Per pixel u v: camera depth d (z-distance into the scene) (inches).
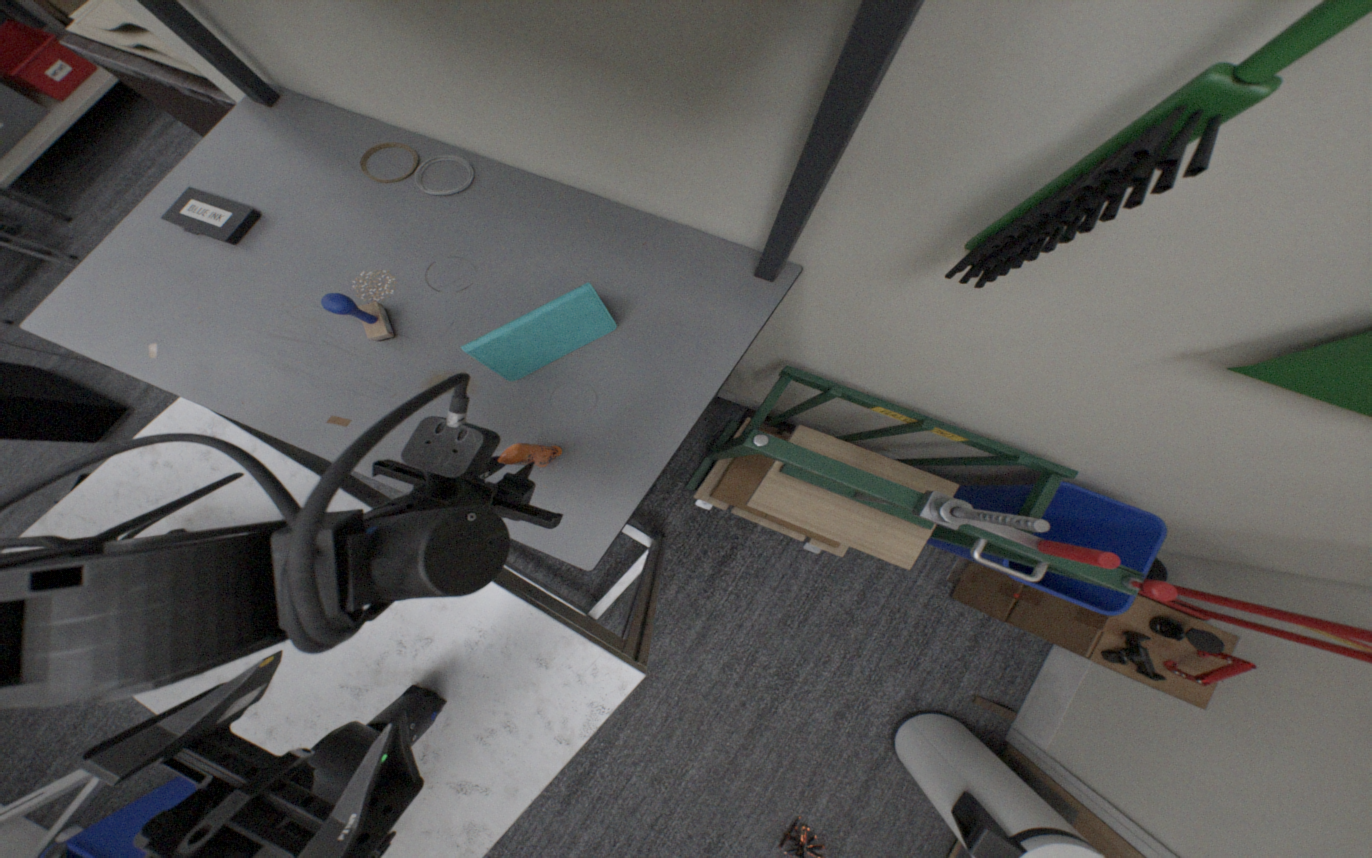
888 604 49.36
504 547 8.65
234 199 20.33
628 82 13.12
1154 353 15.84
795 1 9.34
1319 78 7.44
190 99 27.91
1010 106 9.72
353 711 17.46
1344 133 8.00
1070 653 46.26
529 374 18.42
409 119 19.89
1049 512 37.43
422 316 19.02
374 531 7.39
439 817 16.71
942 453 40.62
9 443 55.58
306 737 17.34
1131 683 40.11
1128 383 18.28
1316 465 18.81
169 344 19.11
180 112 30.94
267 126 21.00
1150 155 7.94
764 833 45.71
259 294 19.42
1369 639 21.51
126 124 63.82
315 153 20.66
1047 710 44.86
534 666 17.58
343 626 6.85
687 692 48.30
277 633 6.62
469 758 17.05
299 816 7.76
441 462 9.36
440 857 16.47
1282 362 12.37
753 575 50.31
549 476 17.63
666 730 47.69
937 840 45.18
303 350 18.89
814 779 46.47
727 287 18.88
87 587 4.87
